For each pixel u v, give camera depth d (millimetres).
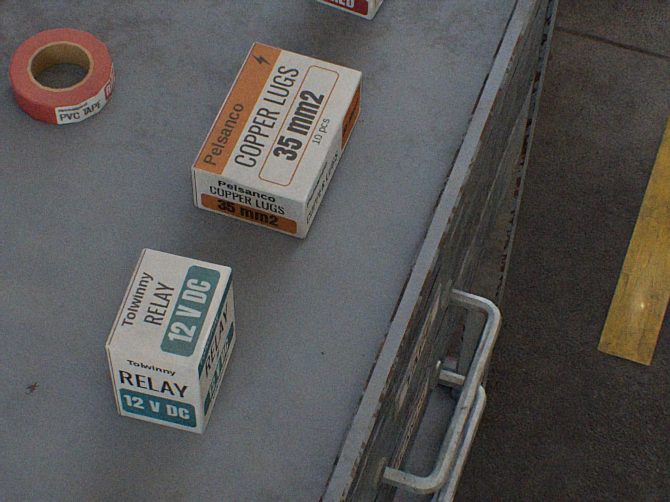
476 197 1060
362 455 868
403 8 1066
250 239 967
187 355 840
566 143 2050
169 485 880
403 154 1002
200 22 1057
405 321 909
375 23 1059
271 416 903
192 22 1056
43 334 929
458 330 1900
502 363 1878
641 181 2020
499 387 1861
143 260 871
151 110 1017
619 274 1946
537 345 1891
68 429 897
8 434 895
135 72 1033
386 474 974
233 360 922
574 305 1921
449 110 1021
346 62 1041
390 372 892
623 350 1888
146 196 982
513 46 1017
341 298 946
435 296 991
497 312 1037
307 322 936
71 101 997
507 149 1166
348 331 934
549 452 1817
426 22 1060
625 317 1912
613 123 2068
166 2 1065
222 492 878
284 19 1059
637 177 2023
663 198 2005
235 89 978
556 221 1986
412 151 1004
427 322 985
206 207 974
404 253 963
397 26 1058
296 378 917
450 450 983
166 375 851
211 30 1053
